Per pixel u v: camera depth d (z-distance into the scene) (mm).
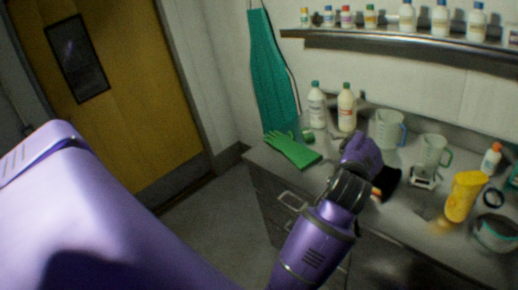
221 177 2471
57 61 1298
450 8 661
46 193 99
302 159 1016
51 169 121
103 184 106
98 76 4169
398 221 680
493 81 658
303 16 1034
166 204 2234
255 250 1692
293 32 1024
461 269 490
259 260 1616
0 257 65
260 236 1788
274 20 1343
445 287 565
